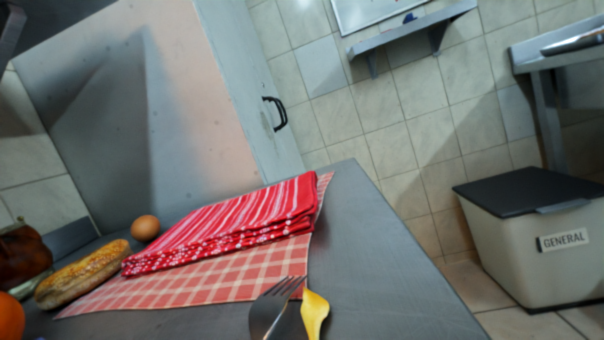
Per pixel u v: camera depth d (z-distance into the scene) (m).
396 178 1.203
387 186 1.217
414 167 1.180
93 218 0.588
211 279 0.205
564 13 0.976
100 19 0.483
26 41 0.432
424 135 1.144
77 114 0.535
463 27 1.033
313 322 0.123
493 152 1.119
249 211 0.315
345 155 1.214
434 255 1.259
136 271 0.258
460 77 1.073
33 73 0.528
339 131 1.193
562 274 0.848
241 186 0.517
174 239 0.310
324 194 0.313
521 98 1.059
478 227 1.017
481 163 1.135
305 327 0.127
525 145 1.094
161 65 0.486
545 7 0.981
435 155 1.156
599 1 0.953
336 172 0.393
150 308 0.195
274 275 0.179
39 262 0.341
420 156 1.166
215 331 0.147
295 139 1.231
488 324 0.918
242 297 0.167
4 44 0.360
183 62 0.479
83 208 0.578
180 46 0.473
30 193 0.491
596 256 0.818
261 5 1.123
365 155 1.201
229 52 0.579
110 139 0.536
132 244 0.406
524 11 0.993
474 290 1.069
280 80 1.181
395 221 0.194
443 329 0.102
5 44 0.361
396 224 0.189
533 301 0.886
